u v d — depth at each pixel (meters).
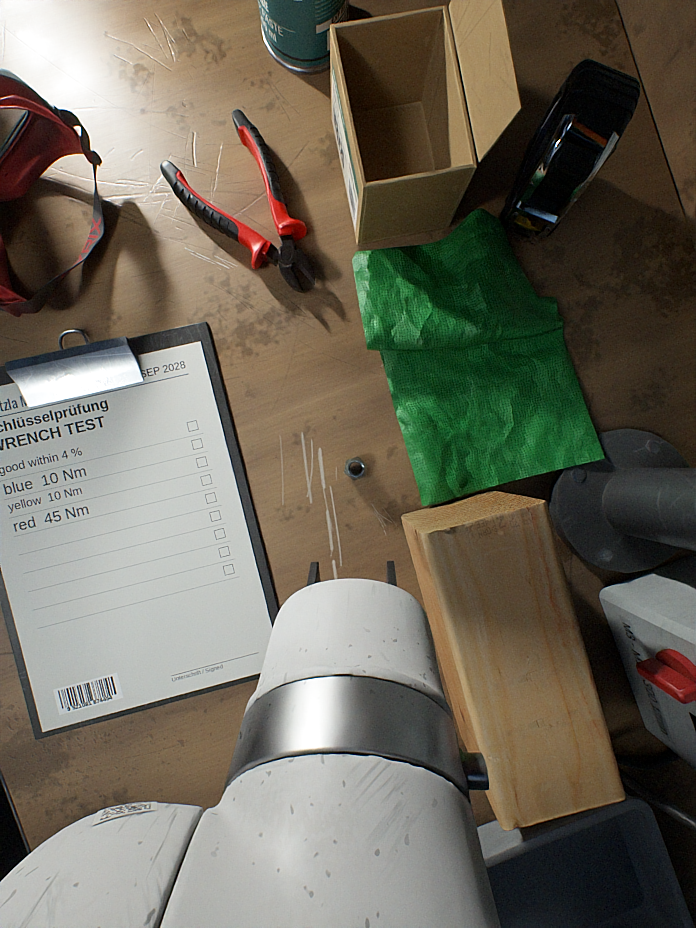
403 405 0.314
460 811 0.092
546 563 0.231
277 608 0.311
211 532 0.307
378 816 0.081
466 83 0.249
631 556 0.310
